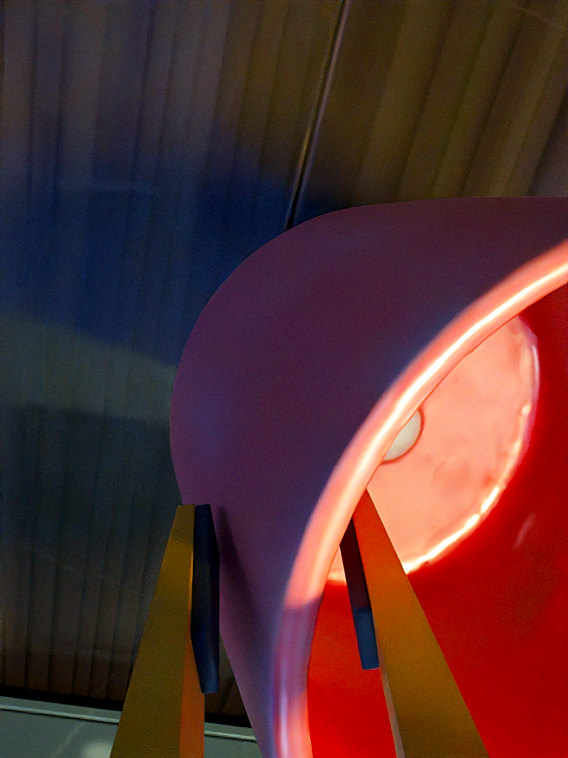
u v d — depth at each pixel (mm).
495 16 234
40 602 368
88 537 346
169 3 235
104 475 328
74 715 389
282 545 147
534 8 233
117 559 353
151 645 138
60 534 346
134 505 336
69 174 263
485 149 255
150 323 291
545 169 257
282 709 147
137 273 280
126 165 260
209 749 389
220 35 239
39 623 376
